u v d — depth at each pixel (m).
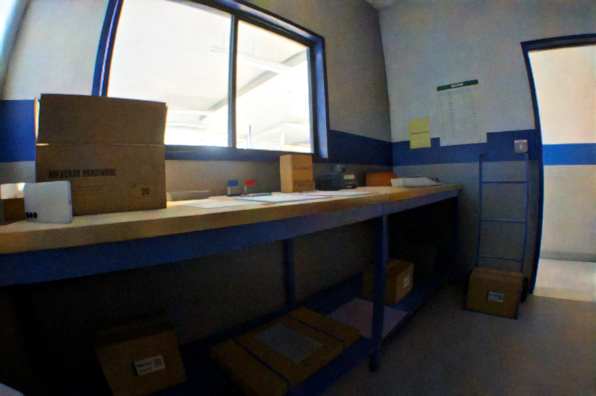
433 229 2.162
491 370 0.880
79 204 0.456
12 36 0.479
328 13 1.771
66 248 0.321
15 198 0.339
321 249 1.732
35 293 0.630
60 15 0.626
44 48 0.613
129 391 0.647
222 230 0.535
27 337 0.571
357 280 1.879
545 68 1.945
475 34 1.679
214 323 1.183
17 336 0.493
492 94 1.674
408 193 1.131
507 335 1.107
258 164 1.372
